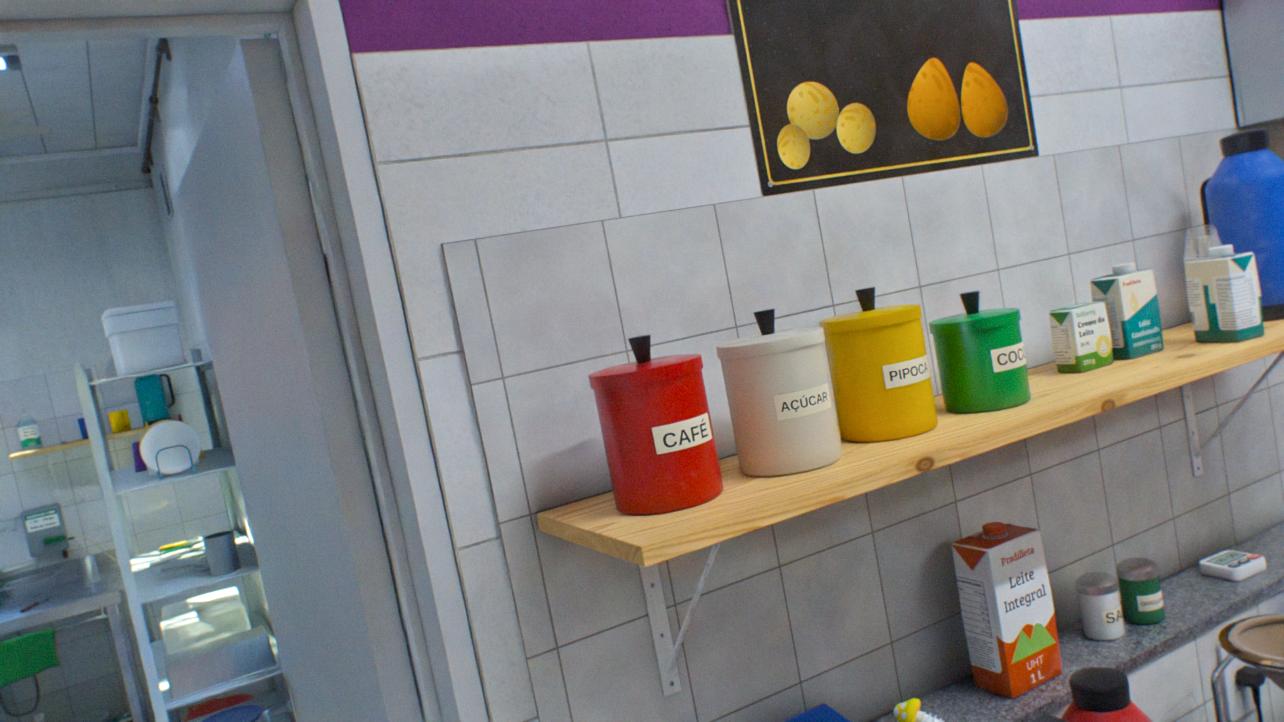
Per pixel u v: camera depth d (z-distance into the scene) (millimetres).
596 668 1078
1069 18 1471
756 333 1186
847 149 1262
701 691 1141
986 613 1239
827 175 1246
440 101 1012
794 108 1223
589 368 1080
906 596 1291
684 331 1138
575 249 1074
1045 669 1259
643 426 927
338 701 1428
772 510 900
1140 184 1532
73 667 4429
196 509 4677
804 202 1223
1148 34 1557
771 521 900
